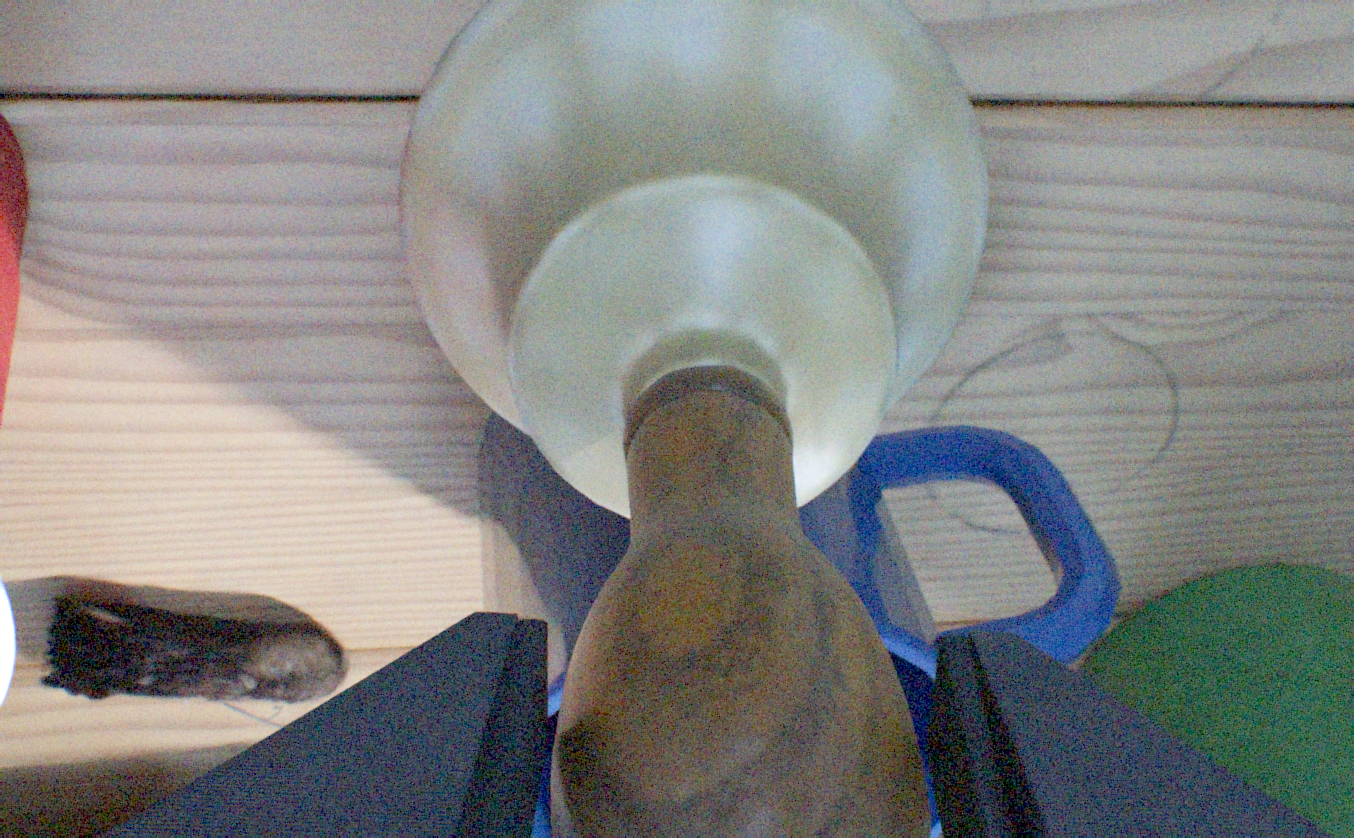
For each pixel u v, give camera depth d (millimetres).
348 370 312
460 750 89
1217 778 88
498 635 104
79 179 278
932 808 283
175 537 333
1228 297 331
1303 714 347
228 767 86
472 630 104
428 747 89
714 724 98
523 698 99
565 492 277
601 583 256
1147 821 84
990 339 329
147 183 280
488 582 290
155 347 302
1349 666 356
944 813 102
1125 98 299
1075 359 336
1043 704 97
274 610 350
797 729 98
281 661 341
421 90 277
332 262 296
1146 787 87
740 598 110
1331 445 363
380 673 98
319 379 312
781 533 124
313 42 268
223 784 84
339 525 337
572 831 100
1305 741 342
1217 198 315
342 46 269
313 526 336
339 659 351
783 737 98
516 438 301
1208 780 88
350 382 314
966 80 290
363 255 296
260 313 301
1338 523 380
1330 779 334
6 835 385
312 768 86
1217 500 369
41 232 283
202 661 338
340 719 92
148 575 338
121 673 336
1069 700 97
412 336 309
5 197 252
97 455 316
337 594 349
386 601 353
